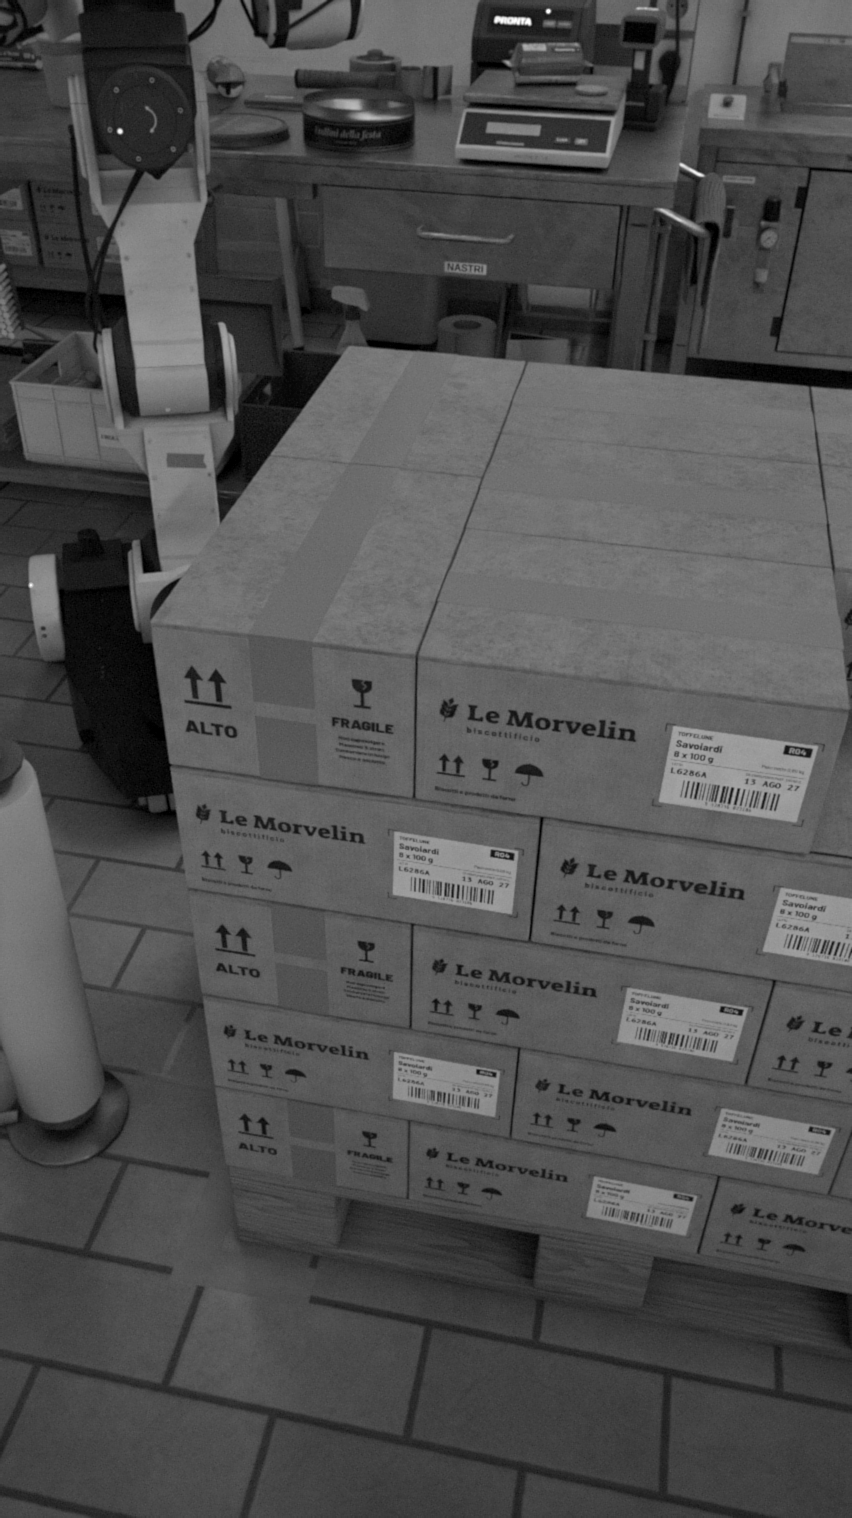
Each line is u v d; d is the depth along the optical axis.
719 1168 1.159
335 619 0.910
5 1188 1.461
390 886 1.019
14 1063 1.412
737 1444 1.248
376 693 0.902
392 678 0.891
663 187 1.898
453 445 1.162
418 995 1.094
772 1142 1.120
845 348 3.145
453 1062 1.141
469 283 3.859
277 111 2.253
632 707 0.866
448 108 2.306
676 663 0.872
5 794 1.200
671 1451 1.241
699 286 3.127
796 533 1.033
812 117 3.022
